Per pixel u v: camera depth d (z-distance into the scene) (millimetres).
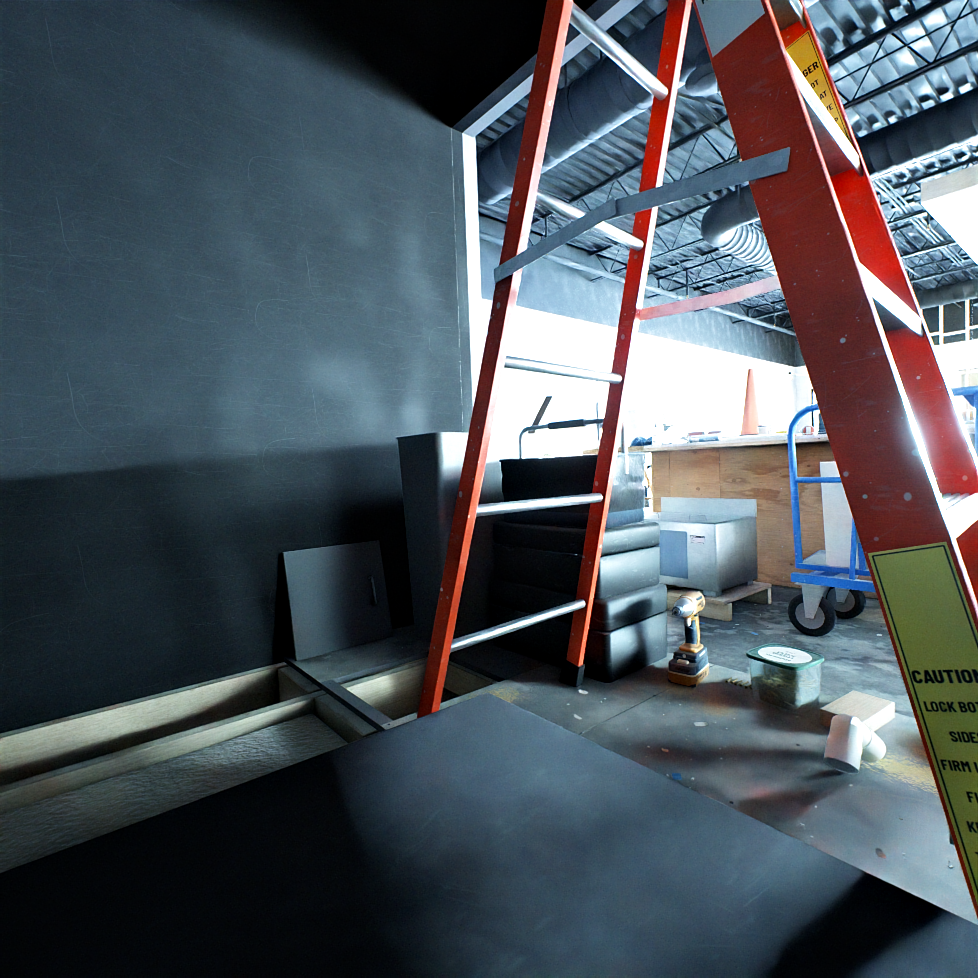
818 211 628
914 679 558
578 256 9354
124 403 1605
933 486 553
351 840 525
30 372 1470
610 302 9914
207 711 1710
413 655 1856
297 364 1932
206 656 1745
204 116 1741
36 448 1478
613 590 1594
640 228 1249
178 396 1694
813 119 822
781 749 1171
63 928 433
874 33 4794
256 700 1804
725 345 12624
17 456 1453
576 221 870
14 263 1449
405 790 604
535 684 1571
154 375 1653
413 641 2010
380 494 2142
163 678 1669
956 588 535
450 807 570
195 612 1725
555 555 1674
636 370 10420
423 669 1823
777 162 656
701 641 2489
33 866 505
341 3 2036
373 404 2122
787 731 1248
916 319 879
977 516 767
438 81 2316
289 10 1913
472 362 2434
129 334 1613
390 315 2169
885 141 5175
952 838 536
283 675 1785
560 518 1706
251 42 1832
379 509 2139
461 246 2394
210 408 1752
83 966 399
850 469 602
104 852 521
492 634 1239
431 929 420
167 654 1676
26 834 1066
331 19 2011
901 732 1224
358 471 2082
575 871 474
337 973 386
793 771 1088
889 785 1030
